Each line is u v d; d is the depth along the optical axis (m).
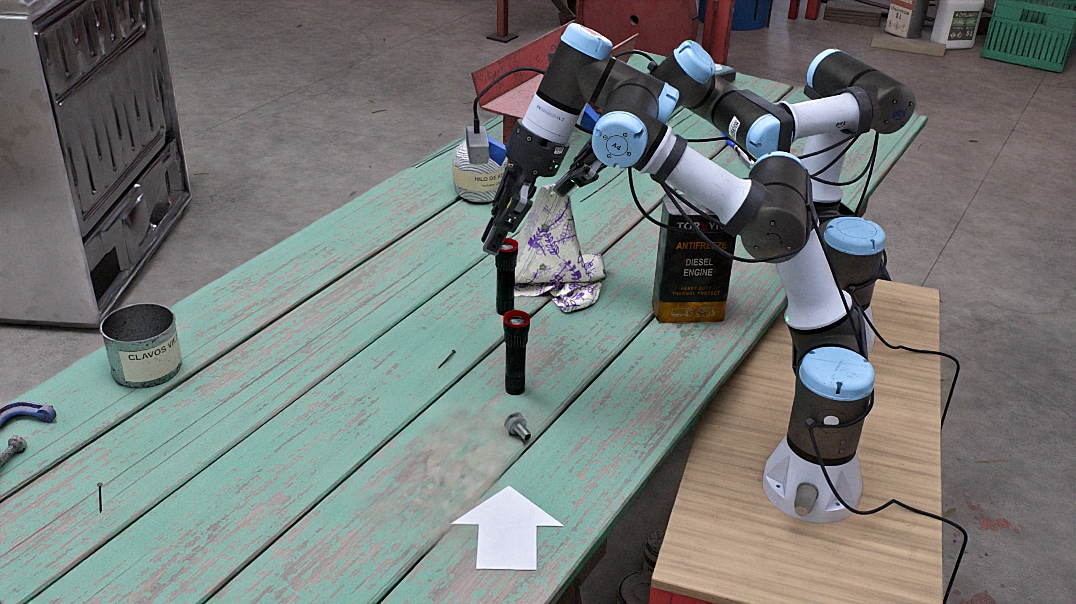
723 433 1.512
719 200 1.232
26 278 2.790
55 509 1.265
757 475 1.439
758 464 1.458
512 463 1.369
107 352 1.456
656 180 1.231
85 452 1.352
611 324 1.637
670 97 1.305
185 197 3.442
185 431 1.392
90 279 2.791
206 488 1.304
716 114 1.501
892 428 1.534
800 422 1.331
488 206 1.952
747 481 1.428
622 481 1.339
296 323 1.612
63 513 1.260
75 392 1.454
